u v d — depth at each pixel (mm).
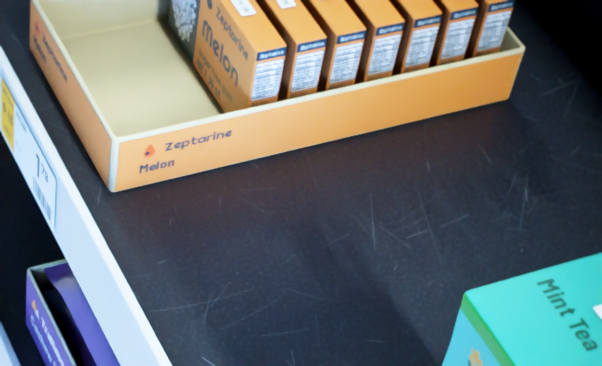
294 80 579
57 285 704
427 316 549
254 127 578
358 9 587
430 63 614
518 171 607
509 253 575
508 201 594
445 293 558
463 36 604
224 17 578
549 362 370
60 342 691
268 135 585
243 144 582
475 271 567
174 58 623
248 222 570
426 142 612
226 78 591
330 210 579
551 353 372
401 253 568
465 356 391
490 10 599
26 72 610
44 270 721
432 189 594
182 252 555
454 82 610
